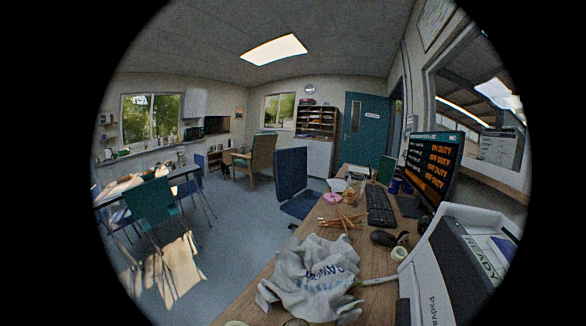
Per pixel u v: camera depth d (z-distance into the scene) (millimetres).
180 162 739
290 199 1102
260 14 510
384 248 297
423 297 66
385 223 398
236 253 826
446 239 92
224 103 2653
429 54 319
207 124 2317
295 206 982
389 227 387
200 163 1015
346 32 862
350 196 571
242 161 2099
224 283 495
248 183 2294
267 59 1645
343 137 2497
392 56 1071
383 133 2152
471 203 176
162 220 385
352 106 2244
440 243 103
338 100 2510
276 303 140
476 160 184
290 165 1026
